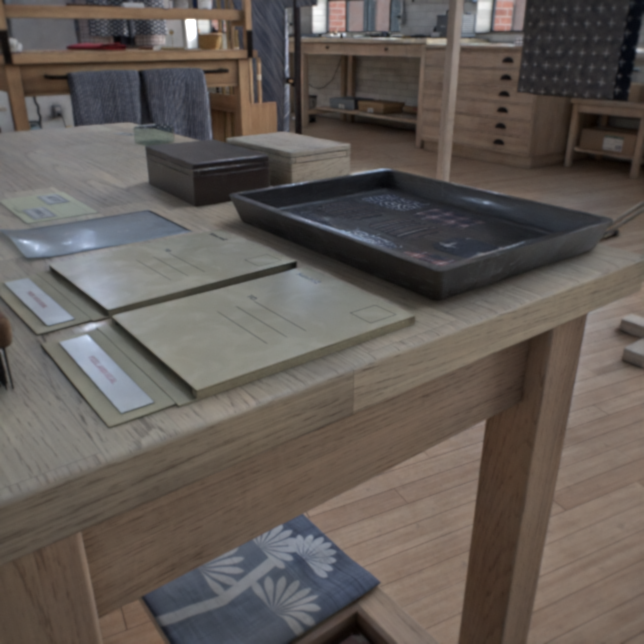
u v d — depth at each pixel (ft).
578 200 12.940
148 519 1.276
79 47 11.602
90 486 0.979
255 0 13.934
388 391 1.346
